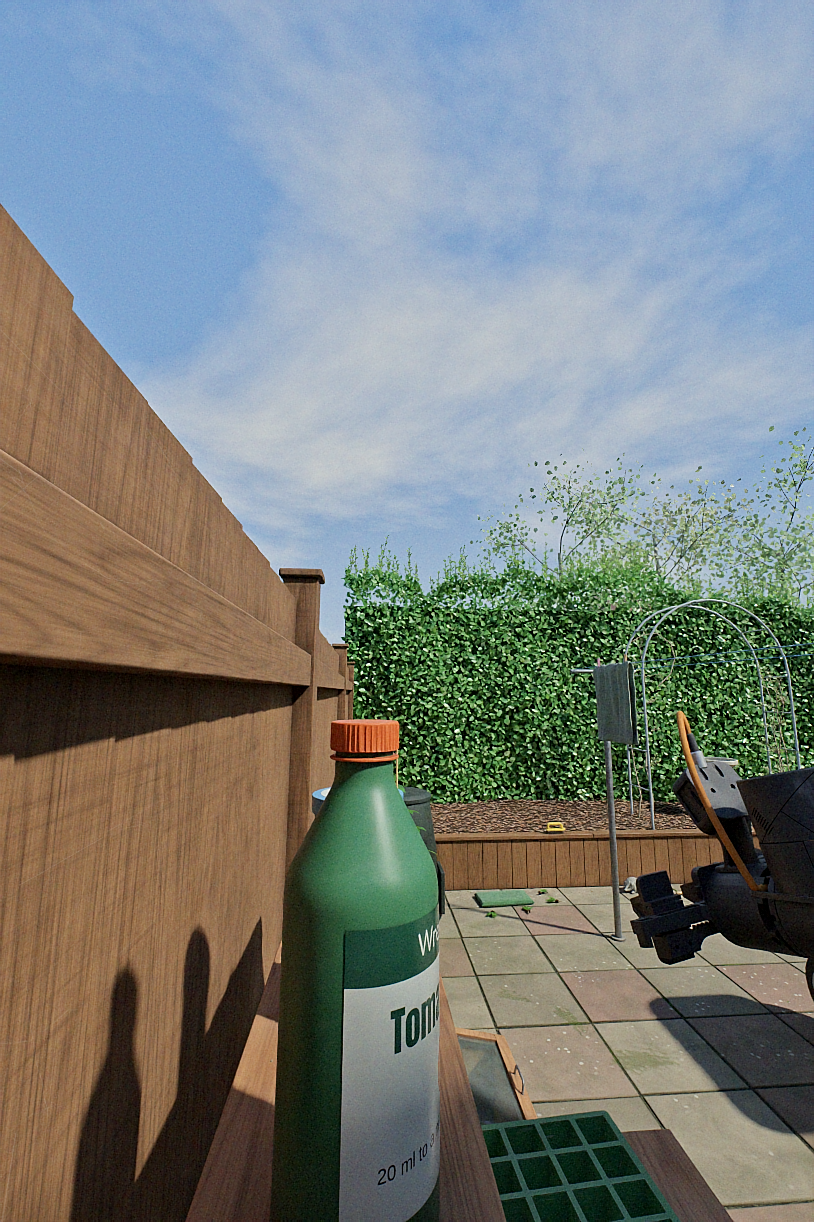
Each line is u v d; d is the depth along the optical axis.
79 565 0.228
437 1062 0.274
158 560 0.314
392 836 0.281
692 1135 1.870
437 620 5.423
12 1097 0.251
